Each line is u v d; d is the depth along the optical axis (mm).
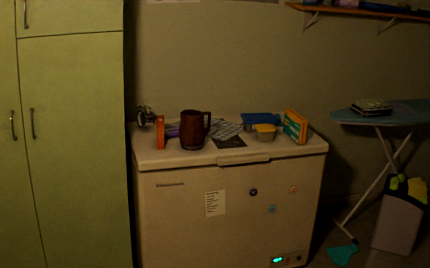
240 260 2474
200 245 2350
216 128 2469
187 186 2187
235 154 2195
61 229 2152
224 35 2610
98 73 1920
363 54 2938
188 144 2179
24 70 1811
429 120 2707
